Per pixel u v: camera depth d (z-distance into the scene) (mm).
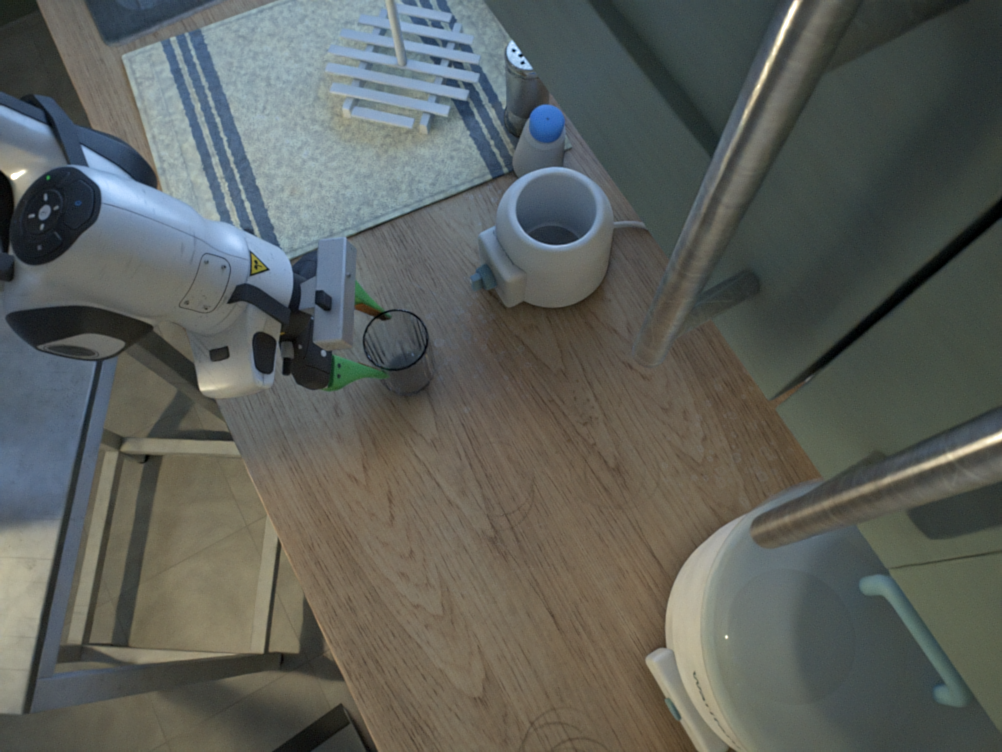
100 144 563
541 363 836
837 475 233
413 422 815
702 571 623
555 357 838
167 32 988
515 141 922
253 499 1700
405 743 714
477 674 733
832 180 192
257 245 575
